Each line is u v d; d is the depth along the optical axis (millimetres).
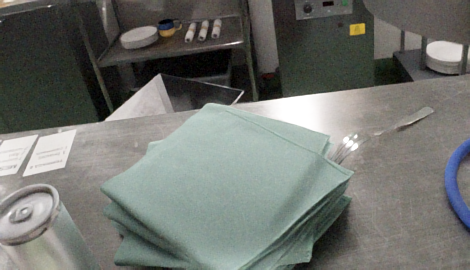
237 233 365
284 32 1790
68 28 1878
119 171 567
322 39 1812
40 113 2088
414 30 204
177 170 448
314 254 404
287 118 628
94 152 617
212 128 514
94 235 463
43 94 2027
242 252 344
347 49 1841
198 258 339
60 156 617
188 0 2253
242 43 1856
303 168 433
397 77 2449
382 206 446
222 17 2236
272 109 657
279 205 389
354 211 446
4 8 1763
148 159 468
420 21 199
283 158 452
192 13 2295
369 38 1815
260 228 368
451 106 593
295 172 430
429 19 194
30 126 2132
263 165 445
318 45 1827
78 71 1963
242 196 406
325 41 1818
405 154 517
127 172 450
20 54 1901
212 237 361
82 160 602
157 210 395
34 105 2060
